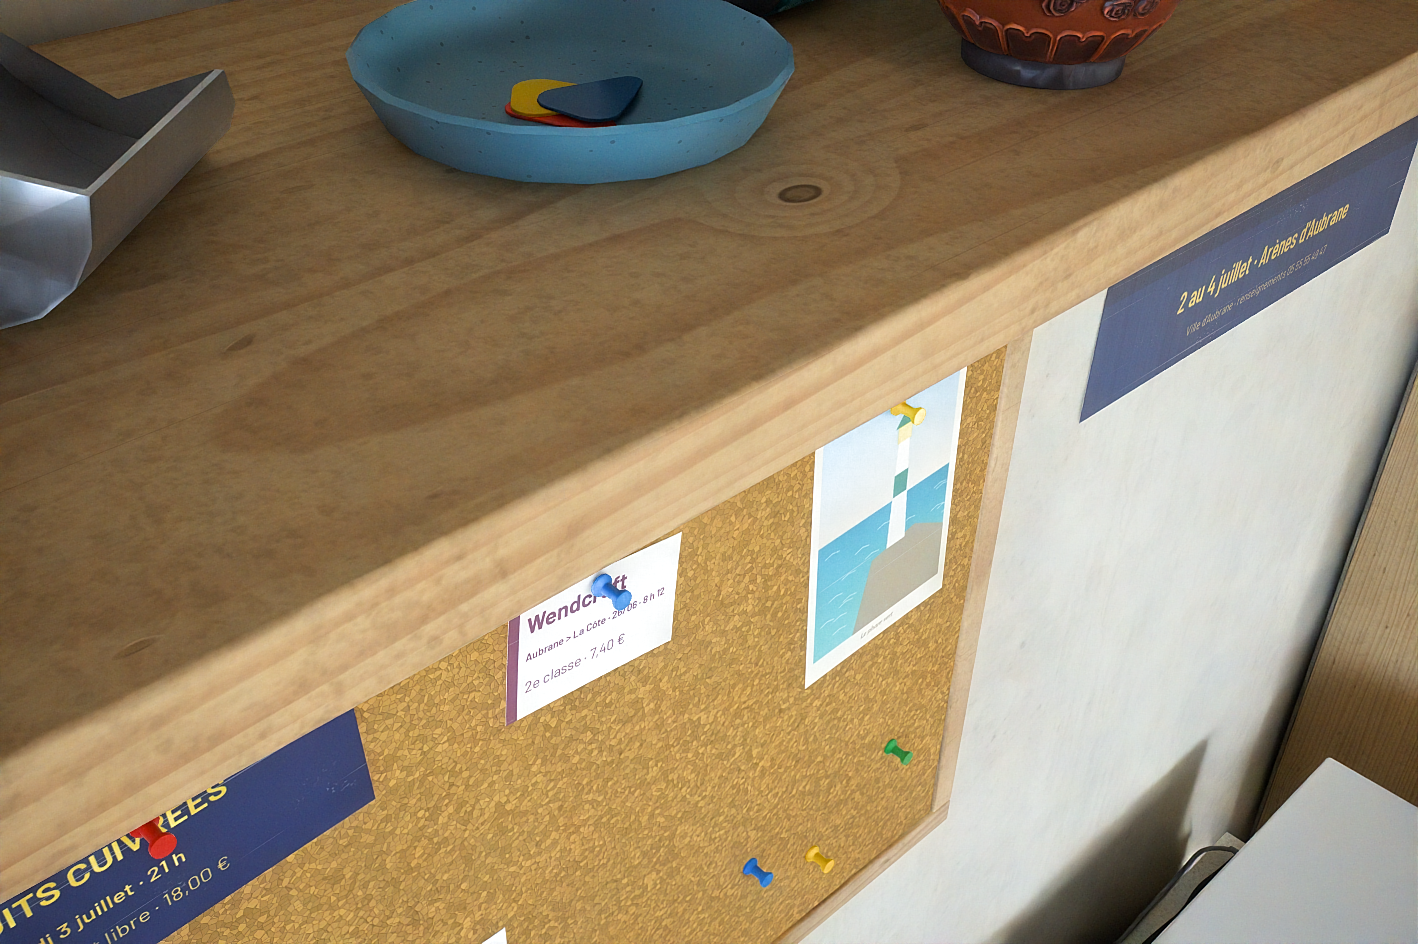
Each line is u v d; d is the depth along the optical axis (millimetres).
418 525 199
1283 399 1089
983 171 303
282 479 207
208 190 283
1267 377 1045
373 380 229
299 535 197
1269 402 1071
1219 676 1285
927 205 288
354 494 205
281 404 223
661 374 233
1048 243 278
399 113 280
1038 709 1007
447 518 201
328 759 501
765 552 643
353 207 279
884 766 828
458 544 199
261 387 226
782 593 668
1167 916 1339
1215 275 899
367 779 520
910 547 736
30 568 189
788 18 377
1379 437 1318
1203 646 1214
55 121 288
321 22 363
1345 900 1155
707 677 653
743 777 717
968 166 304
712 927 763
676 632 620
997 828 1052
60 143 285
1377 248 1093
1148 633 1102
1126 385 875
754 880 774
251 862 496
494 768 571
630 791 649
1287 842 1202
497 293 253
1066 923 1280
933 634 799
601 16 343
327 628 188
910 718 825
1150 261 312
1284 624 1363
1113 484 929
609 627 584
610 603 577
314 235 269
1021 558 878
